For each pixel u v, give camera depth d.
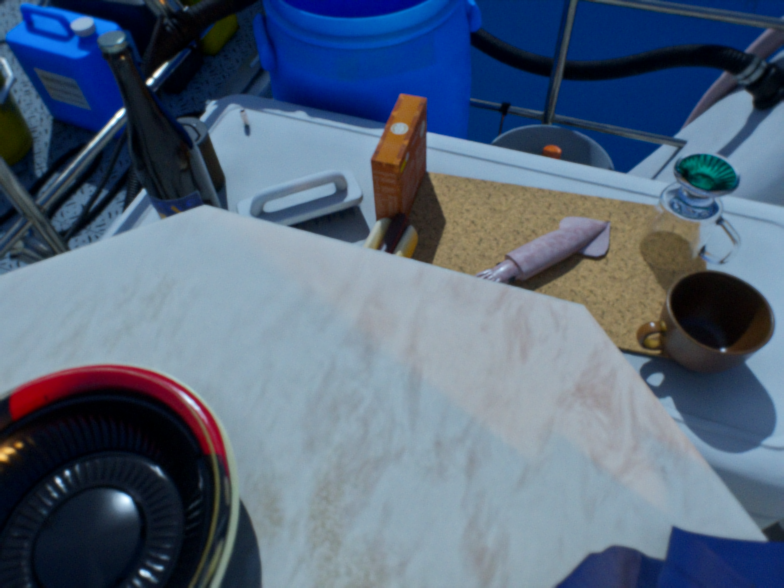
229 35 1.985
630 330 0.741
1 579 0.342
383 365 0.410
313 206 0.828
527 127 1.320
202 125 0.857
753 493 0.661
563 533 0.344
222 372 0.413
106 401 0.372
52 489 0.370
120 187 1.631
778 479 0.644
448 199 0.878
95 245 0.483
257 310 0.440
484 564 0.337
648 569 0.322
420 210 0.868
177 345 0.427
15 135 1.663
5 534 0.356
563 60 1.262
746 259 0.800
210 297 0.449
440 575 0.335
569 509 0.351
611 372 0.399
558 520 0.348
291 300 0.444
